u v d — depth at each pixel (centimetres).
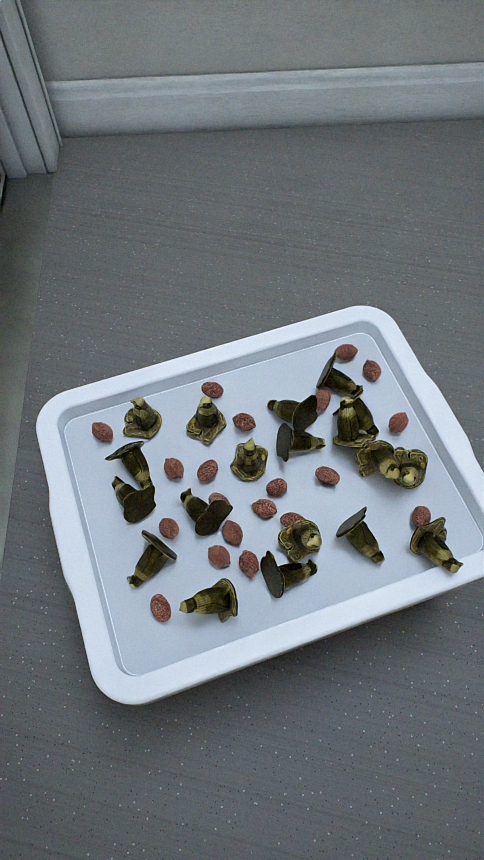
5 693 79.0
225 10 109.4
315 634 59.4
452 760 74.8
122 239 114.5
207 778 74.3
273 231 114.9
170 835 71.7
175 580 64.8
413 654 80.4
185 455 71.6
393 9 110.5
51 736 76.7
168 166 123.3
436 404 70.8
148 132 127.5
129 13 109.1
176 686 57.5
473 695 78.1
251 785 73.9
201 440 72.4
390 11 110.8
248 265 111.2
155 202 118.8
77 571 62.6
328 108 124.7
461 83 121.4
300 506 68.6
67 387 99.9
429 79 120.8
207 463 68.3
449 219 115.6
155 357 102.3
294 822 72.1
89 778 74.5
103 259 112.3
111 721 77.3
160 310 106.8
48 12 108.2
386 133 126.8
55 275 110.8
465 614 82.6
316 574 64.7
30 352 103.2
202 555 66.1
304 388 75.2
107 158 124.7
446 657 80.2
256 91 120.9
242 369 76.2
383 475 70.0
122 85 119.2
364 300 107.1
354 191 119.3
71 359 102.4
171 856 70.8
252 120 126.2
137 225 116.1
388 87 121.4
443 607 83.1
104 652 58.9
